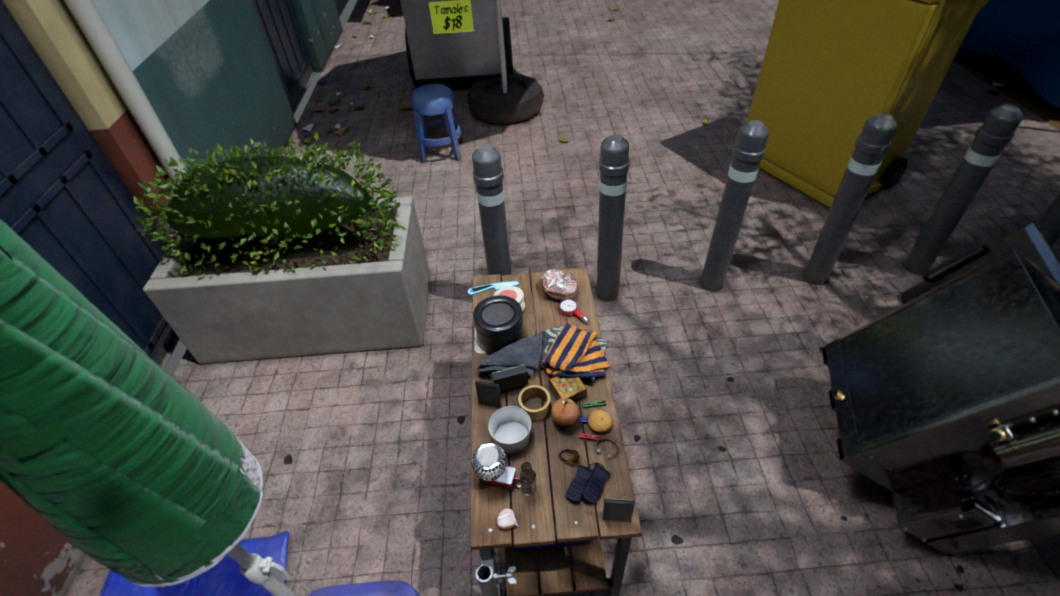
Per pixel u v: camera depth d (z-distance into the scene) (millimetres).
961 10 2686
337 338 2609
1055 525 1655
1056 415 1522
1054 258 2115
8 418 610
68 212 2189
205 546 872
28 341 597
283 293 2382
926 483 1878
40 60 2113
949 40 2799
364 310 2490
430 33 4104
